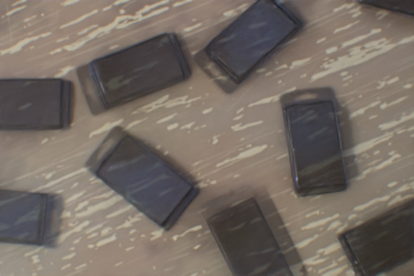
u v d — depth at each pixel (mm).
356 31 1134
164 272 1080
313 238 1087
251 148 1108
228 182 1100
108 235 1089
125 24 1138
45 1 1145
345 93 1120
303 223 1090
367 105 1116
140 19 1139
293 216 1092
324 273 1079
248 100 1119
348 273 1078
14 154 1108
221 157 1106
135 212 1094
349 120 1113
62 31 1137
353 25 1136
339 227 1089
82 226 1091
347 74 1124
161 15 1140
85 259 1084
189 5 1142
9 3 1145
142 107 1118
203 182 1100
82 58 1130
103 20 1139
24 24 1139
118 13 1141
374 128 1111
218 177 1101
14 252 1086
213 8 1141
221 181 1100
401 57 1128
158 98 1120
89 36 1136
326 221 1090
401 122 1112
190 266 1082
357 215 1091
